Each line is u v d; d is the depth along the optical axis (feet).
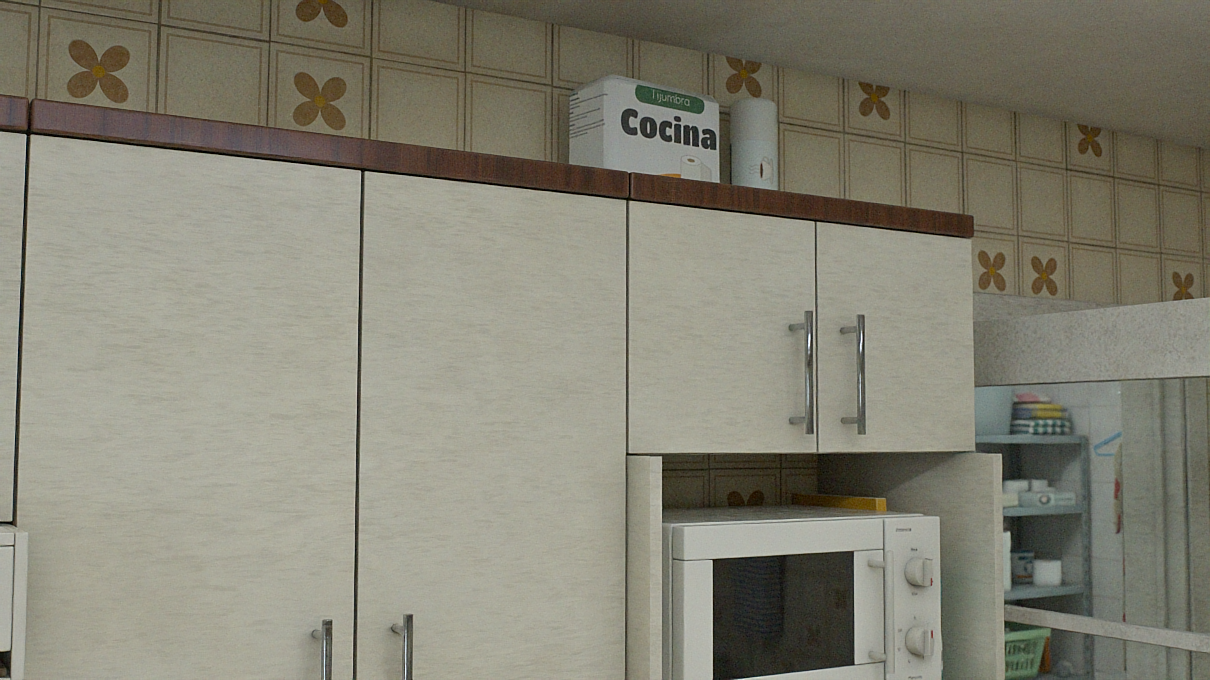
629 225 5.563
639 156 6.381
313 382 4.805
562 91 6.771
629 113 6.357
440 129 6.400
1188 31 6.816
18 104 4.318
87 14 5.572
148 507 4.475
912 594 6.080
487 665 5.095
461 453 5.094
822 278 6.095
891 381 6.279
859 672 5.887
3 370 4.264
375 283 4.954
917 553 6.113
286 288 4.774
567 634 5.286
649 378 5.565
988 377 7.143
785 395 5.939
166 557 4.496
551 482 5.291
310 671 4.732
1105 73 7.627
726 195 5.811
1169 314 6.147
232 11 5.900
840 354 6.123
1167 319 6.156
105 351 4.434
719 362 5.760
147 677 4.438
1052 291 8.621
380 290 4.962
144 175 4.536
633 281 5.553
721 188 5.799
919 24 6.746
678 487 6.993
